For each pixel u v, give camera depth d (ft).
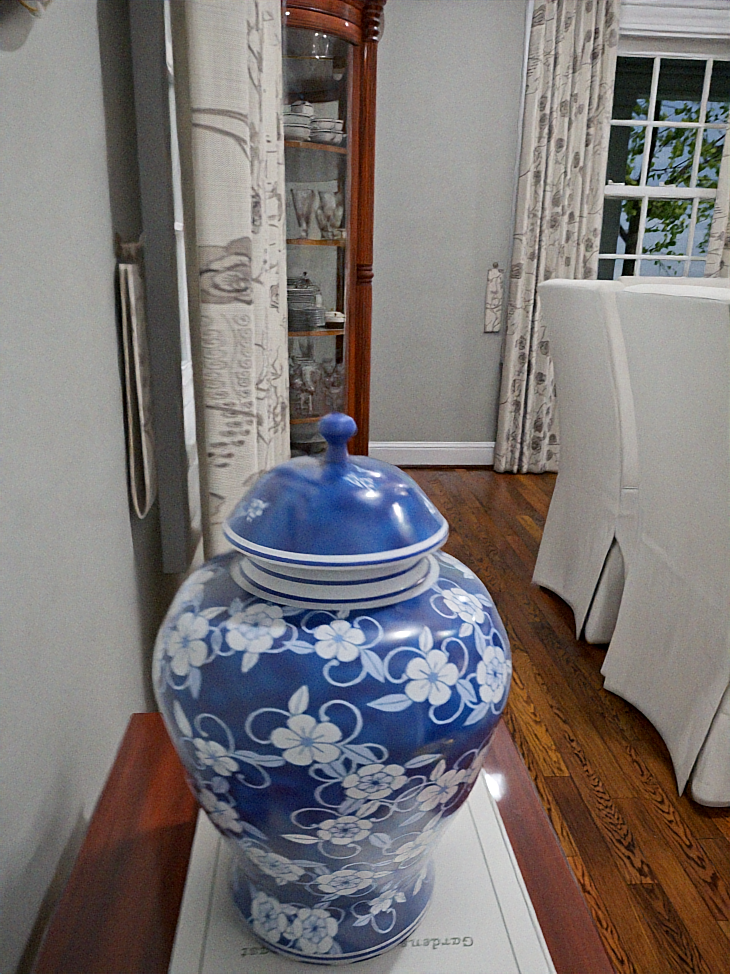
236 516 1.284
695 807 4.789
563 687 6.132
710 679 4.715
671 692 5.221
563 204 11.248
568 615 7.413
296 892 1.319
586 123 10.976
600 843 4.471
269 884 1.341
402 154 11.331
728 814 4.733
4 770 1.740
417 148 11.323
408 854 1.284
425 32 10.880
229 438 2.925
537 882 1.672
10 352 1.781
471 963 1.386
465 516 10.297
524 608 7.544
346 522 1.188
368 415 8.788
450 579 1.341
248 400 2.928
